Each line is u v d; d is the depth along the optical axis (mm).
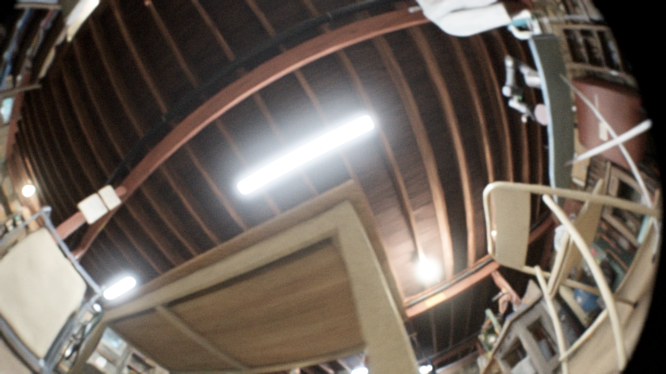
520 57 1184
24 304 298
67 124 1510
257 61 1598
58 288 550
